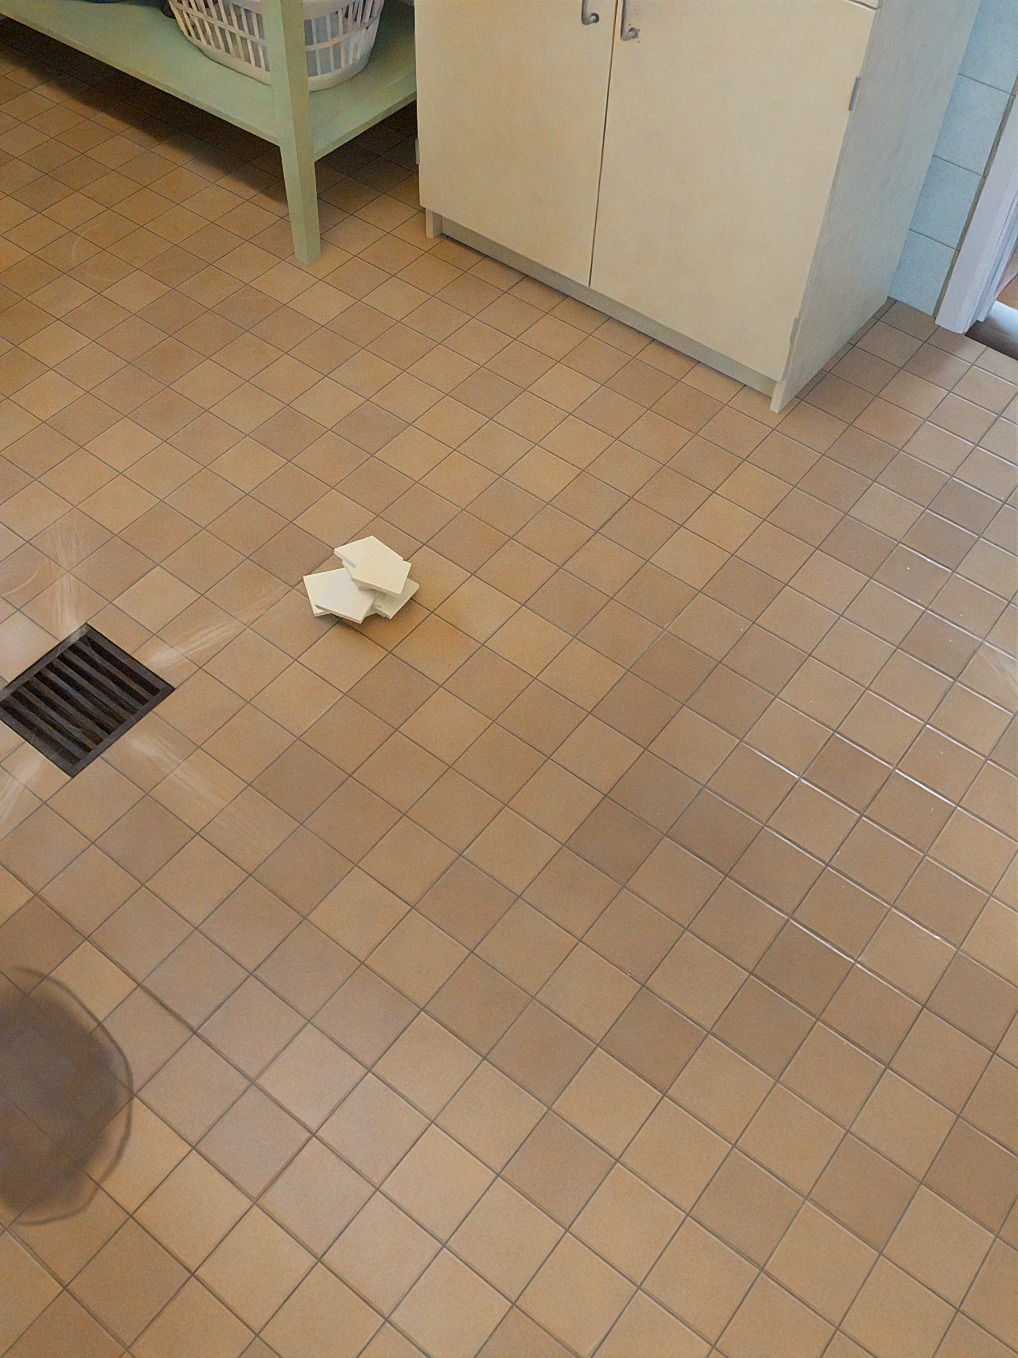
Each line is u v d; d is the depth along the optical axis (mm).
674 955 1636
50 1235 1411
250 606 1958
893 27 1729
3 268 2441
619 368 2311
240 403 2228
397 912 1661
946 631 1967
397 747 1813
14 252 2472
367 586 1896
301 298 2406
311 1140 1484
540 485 2128
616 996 1601
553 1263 1411
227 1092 1514
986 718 1871
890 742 1841
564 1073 1540
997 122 2105
